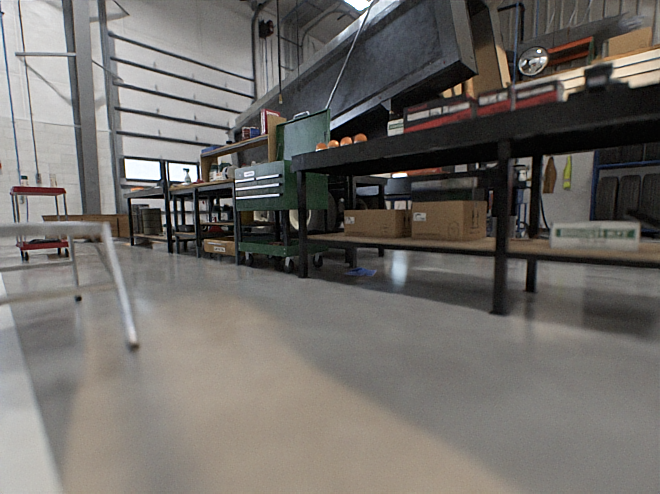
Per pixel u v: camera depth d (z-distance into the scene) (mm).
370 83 5218
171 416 863
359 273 2814
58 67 6714
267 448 739
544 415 841
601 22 7326
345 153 2192
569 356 1174
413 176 5597
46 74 6590
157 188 4602
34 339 1424
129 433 798
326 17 10760
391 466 681
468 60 4410
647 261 1260
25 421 852
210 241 3848
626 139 1782
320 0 9950
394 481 643
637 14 7625
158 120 8084
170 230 4427
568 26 7779
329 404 905
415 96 5079
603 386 973
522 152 2128
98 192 6898
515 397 924
